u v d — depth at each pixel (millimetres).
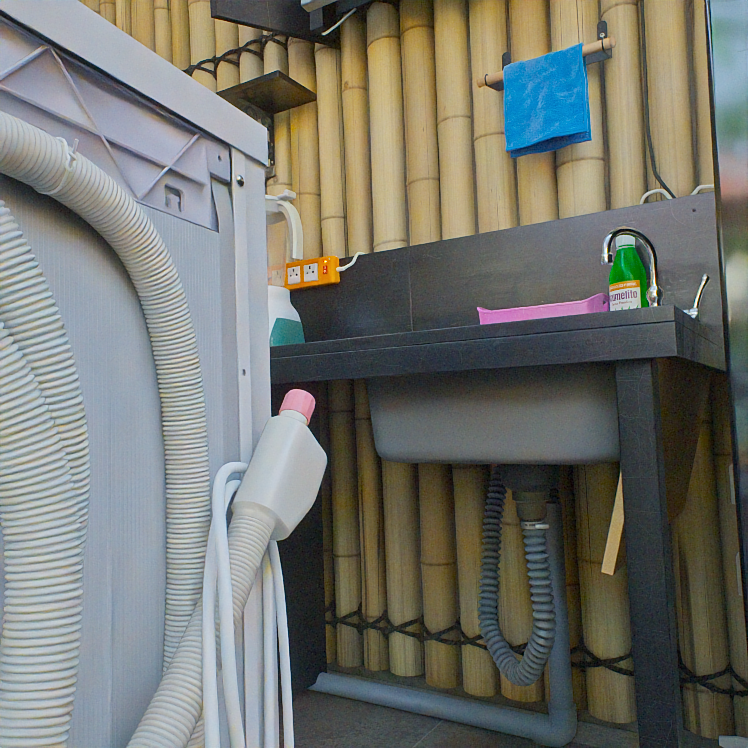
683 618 1343
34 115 333
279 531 411
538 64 1423
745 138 736
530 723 1382
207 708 324
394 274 1650
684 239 1321
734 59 745
